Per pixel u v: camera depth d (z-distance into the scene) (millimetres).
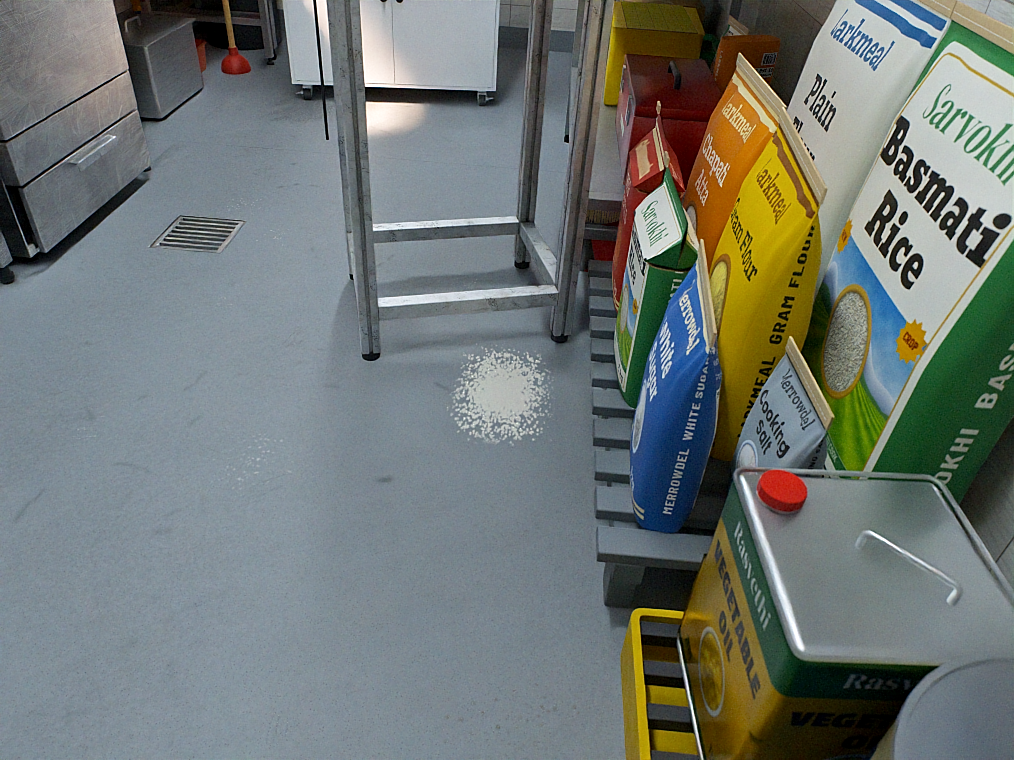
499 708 1030
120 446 1393
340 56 1248
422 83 2981
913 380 895
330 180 2394
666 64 1984
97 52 1977
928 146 946
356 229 1445
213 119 2771
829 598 694
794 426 978
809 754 748
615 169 1885
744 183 1218
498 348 1708
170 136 2617
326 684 1044
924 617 683
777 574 714
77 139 1931
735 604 795
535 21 1624
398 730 998
